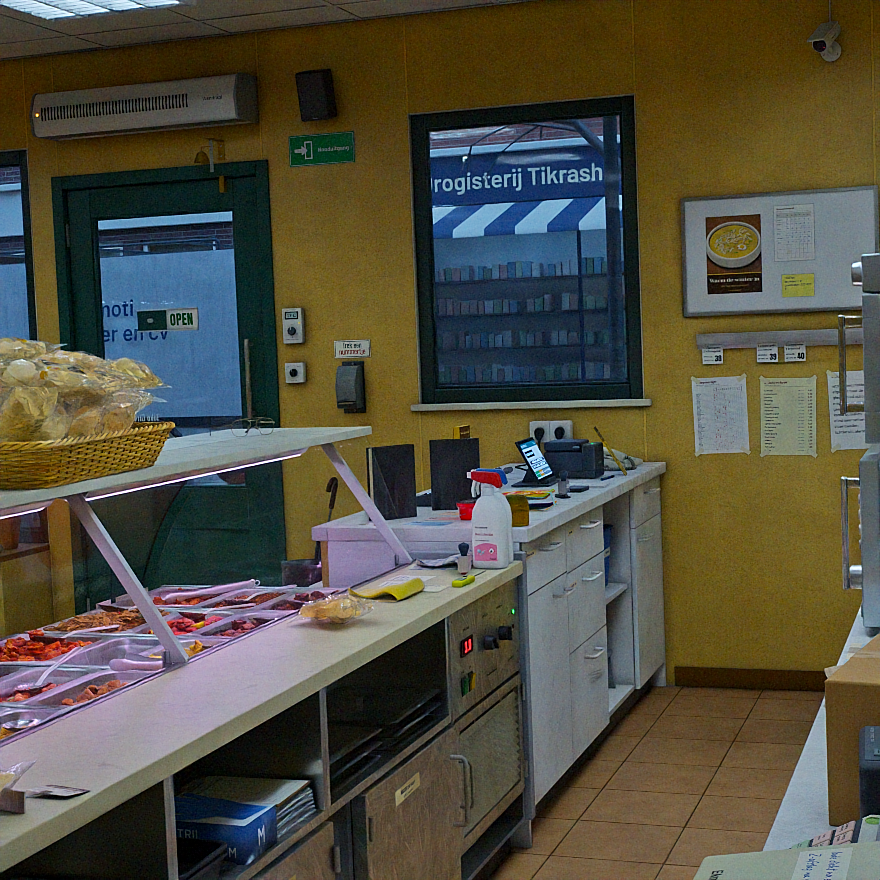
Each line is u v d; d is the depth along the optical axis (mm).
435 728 3578
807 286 5894
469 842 3775
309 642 3189
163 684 2851
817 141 5855
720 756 5164
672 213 6055
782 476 5994
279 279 6628
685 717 5692
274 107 6574
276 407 6665
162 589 4474
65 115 6678
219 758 3040
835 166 5841
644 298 6117
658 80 6034
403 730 3414
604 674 5198
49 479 2836
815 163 5864
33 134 6746
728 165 5971
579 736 4865
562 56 6151
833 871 962
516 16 6199
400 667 3702
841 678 1656
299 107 6537
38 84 6941
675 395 6106
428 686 3682
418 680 3689
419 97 6359
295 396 6645
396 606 3571
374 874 3176
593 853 4263
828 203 5847
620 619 5725
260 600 4221
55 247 6963
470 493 4763
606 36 6087
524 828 4326
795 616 6019
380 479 4546
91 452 2947
